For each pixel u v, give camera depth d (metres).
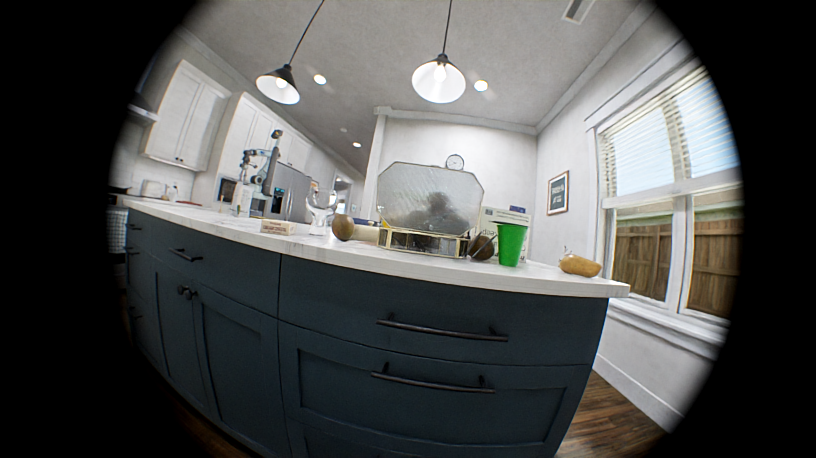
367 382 0.344
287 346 0.351
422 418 0.332
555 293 0.302
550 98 2.037
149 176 1.129
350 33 1.515
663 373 0.593
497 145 2.826
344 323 0.346
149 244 0.409
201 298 0.375
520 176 2.777
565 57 1.409
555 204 2.166
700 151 0.573
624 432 0.518
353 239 0.599
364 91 2.471
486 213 0.568
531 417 0.316
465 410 0.328
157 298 0.399
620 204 1.215
